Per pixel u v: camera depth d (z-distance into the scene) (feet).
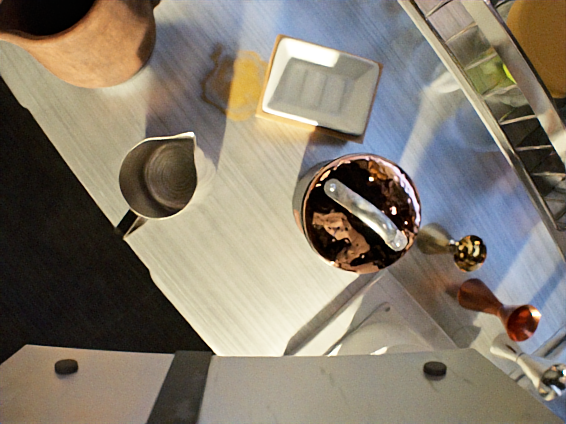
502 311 1.461
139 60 1.356
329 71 1.545
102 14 1.018
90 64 1.187
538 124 0.970
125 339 4.229
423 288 1.750
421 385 0.312
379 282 1.674
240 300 1.690
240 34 1.578
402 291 1.687
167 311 4.234
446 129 1.686
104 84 1.358
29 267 4.064
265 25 1.582
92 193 1.597
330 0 1.591
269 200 1.657
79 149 1.572
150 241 1.635
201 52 1.573
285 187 1.657
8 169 3.936
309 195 1.213
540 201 0.983
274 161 1.642
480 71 0.943
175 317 4.253
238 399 0.289
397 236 1.221
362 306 1.679
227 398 0.289
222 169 1.629
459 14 0.924
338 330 1.682
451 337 1.788
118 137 1.581
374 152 1.671
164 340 4.269
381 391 0.304
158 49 1.557
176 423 0.249
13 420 0.230
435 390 0.303
